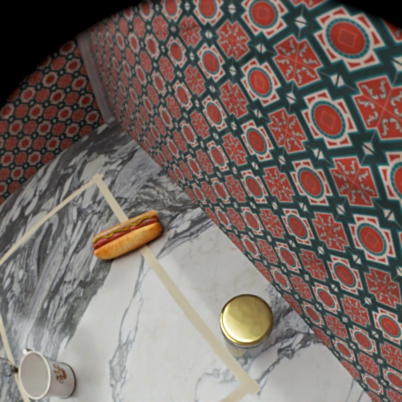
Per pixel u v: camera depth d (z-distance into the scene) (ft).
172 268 1.733
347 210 0.752
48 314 1.608
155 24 0.691
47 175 2.115
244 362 1.533
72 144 2.272
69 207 1.938
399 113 0.399
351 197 0.702
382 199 0.609
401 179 0.517
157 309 1.637
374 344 1.074
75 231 1.847
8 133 1.507
